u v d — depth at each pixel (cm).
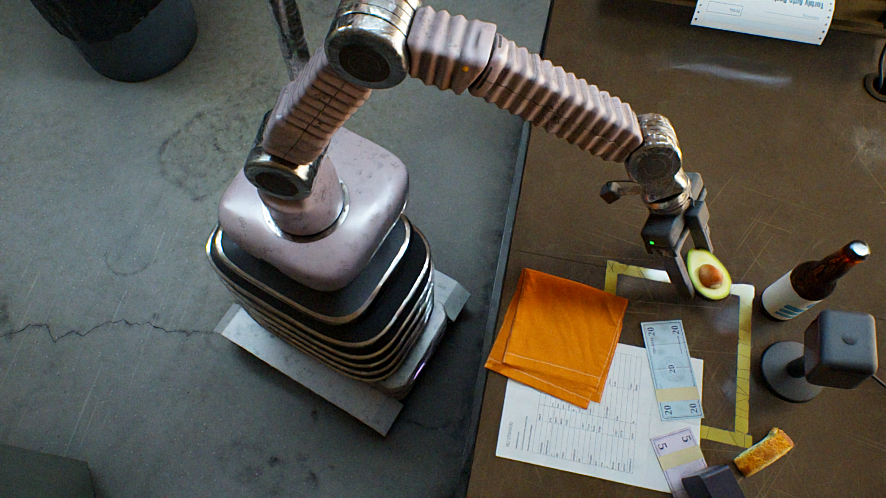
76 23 214.1
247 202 131.7
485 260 217.8
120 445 193.5
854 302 106.3
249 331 191.4
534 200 113.7
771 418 98.8
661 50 127.1
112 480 189.5
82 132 237.7
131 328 208.0
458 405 198.5
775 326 104.7
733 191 114.6
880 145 118.5
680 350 102.7
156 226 222.5
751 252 109.9
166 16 229.6
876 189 114.8
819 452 96.8
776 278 108.0
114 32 220.7
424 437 194.7
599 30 129.1
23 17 259.3
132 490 188.5
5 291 212.9
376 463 191.7
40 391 199.8
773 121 120.5
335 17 77.6
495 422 98.5
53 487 166.4
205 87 245.9
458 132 238.2
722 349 103.1
